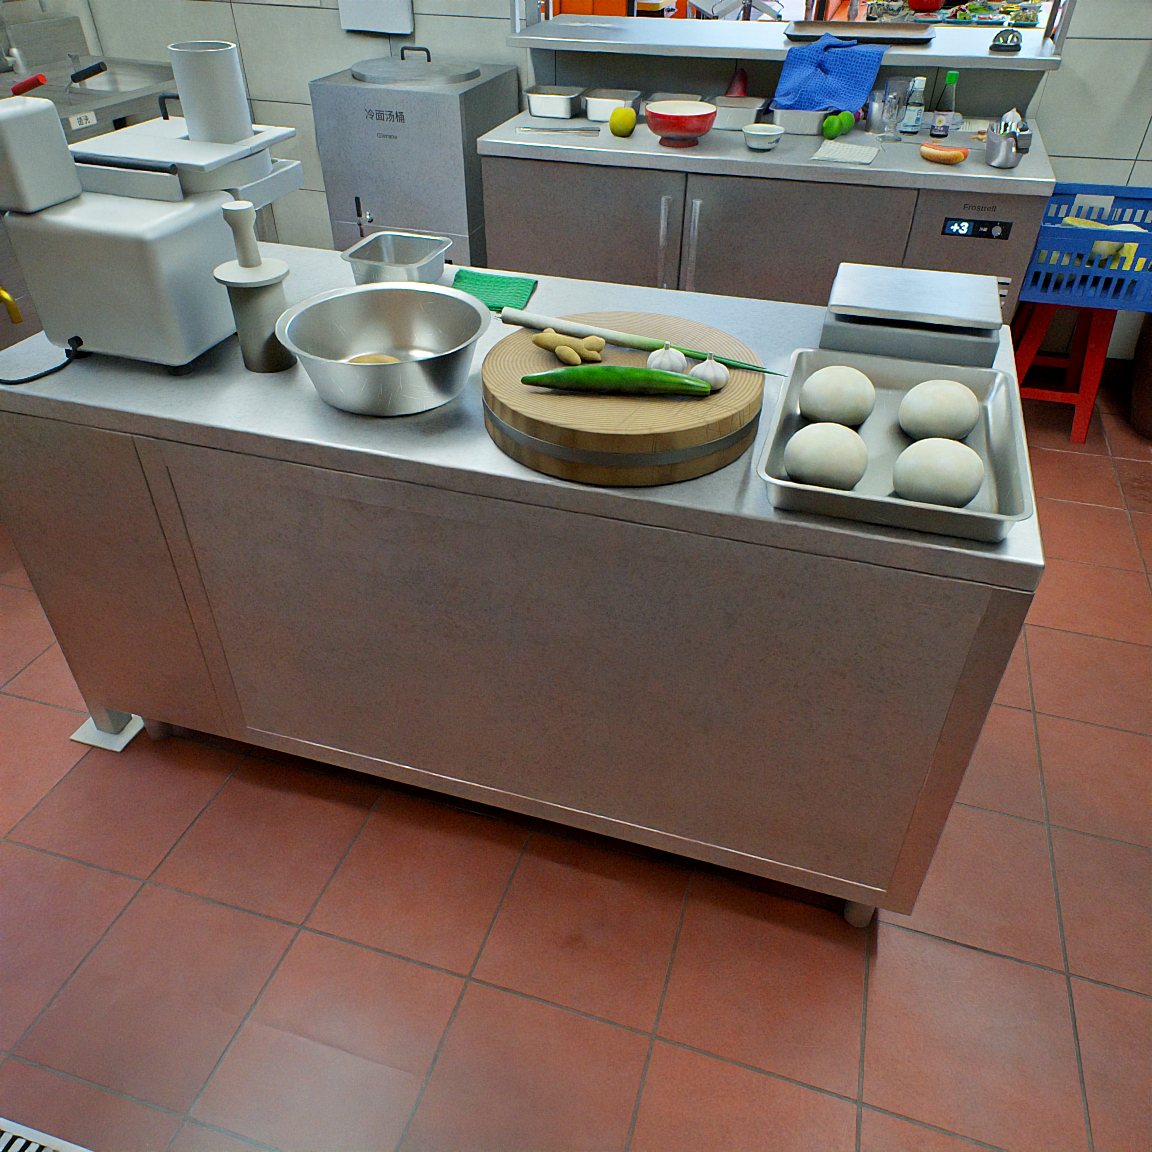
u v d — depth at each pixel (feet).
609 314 4.508
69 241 4.201
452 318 4.599
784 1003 4.735
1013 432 3.783
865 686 3.896
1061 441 9.400
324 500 4.213
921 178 7.633
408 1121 4.296
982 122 9.008
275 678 5.105
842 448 3.587
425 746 5.057
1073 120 9.071
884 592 3.591
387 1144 4.217
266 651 4.989
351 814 5.660
